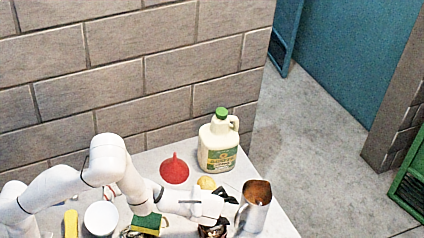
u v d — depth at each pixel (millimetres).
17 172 1531
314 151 2663
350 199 2375
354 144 2695
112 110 1512
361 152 2601
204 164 1575
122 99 1498
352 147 2676
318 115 2916
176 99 1587
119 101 1498
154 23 1359
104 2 1256
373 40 2583
